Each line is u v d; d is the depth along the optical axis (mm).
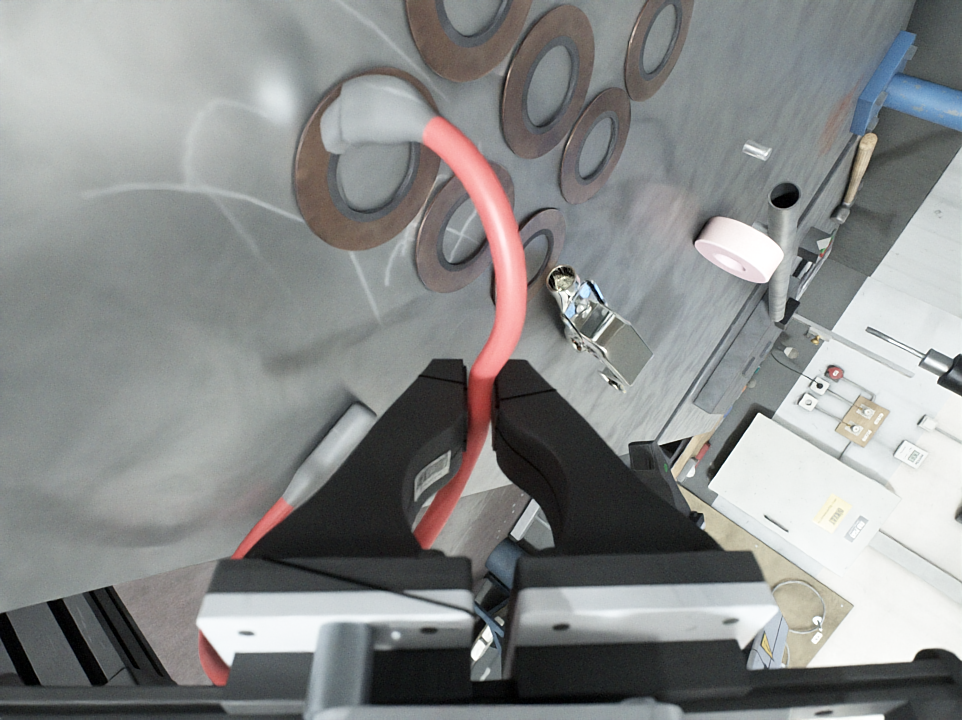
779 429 3337
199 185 131
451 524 3017
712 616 91
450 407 135
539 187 247
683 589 91
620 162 294
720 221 455
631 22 232
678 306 567
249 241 150
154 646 1612
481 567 3996
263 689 88
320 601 86
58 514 149
